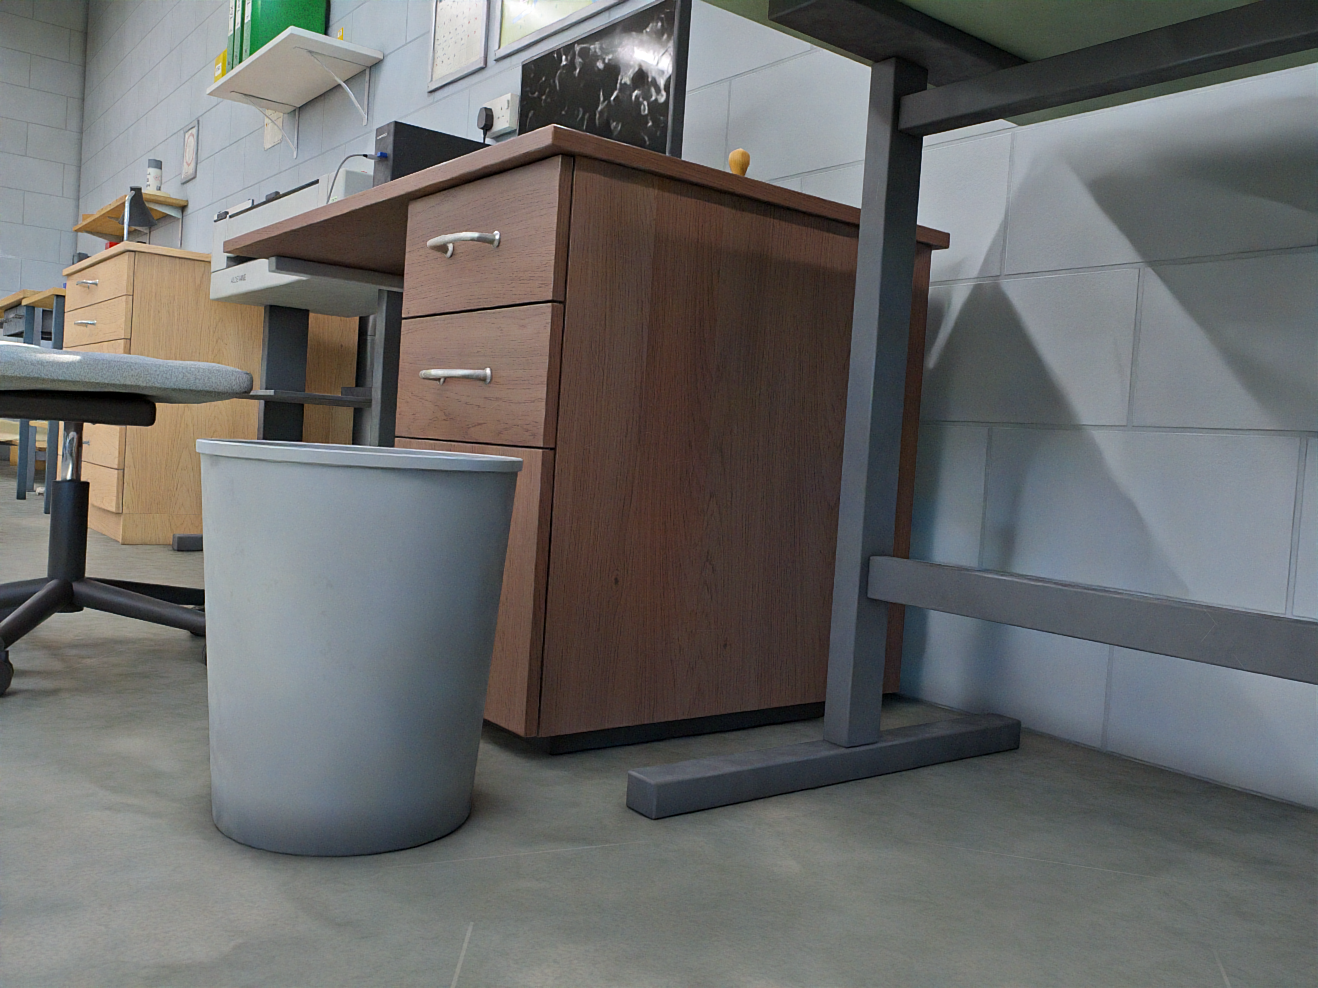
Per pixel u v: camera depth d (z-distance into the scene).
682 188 1.380
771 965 0.828
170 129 5.657
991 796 1.292
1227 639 0.980
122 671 1.624
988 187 1.713
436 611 0.992
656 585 1.397
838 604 1.327
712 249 1.417
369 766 0.977
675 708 1.430
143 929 0.818
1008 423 1.671
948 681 1.742
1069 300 1.597
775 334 1.494
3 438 5.592
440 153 2.325
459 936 0.841
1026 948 0.887
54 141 7.418
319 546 0.944
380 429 2.576
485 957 0.810
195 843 0.990
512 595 1.324
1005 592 1.161
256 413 3.369
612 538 1.350
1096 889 1.023
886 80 1.294
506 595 1.335
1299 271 1.352
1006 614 1.160
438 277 1.507
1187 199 1.465
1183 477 1.457
